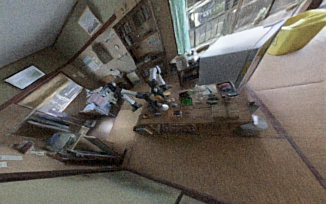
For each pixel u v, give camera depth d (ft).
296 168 2.442
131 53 7.491
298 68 3.802
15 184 1.738
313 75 3.431
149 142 5.136
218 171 3.123
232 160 3.118
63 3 4.936
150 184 3.230
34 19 4.507
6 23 3.696
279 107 3.352
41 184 1.908
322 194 2.086
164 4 5.059
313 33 3.664
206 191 2.980
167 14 5.393
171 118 2.952
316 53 3.814
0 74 5.966
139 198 2.106
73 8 5.842
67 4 5.221
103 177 3.027
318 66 3.521
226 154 3.282
